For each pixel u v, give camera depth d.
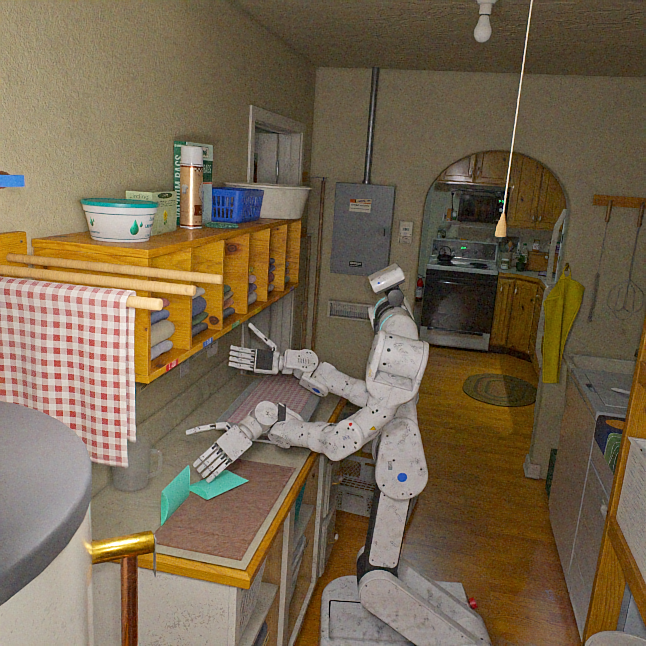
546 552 3.215
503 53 3.017
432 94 3.655
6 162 1.306
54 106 1.436
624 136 3.486
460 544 3.235
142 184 1.873
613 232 3.608
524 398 5.484
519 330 6.619
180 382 2.315
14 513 0.600
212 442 2.160
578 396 3.055
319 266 3.828
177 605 1.546
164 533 1.607
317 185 3.921
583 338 3.775
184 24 2.022
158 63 1.885
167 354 1.587
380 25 2.616
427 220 7.284
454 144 3.690
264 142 3.593
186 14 2.027
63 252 1.396
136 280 1.112
